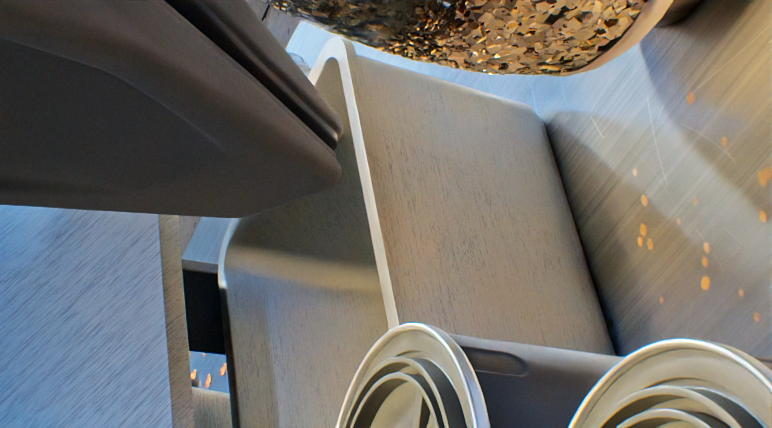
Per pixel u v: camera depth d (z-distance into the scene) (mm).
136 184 125
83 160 122
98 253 461
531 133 506
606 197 475
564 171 502
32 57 109
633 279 454
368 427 336
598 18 405
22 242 468
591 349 447
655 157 453
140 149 121
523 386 299
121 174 124
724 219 416
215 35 118
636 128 465
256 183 126
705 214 425
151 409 421
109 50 104
